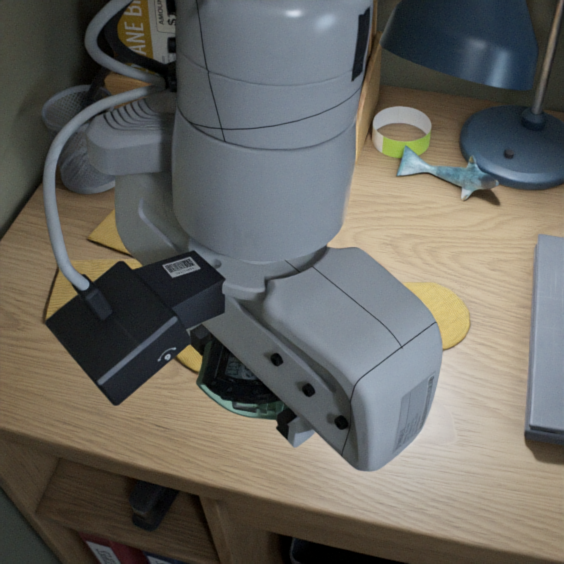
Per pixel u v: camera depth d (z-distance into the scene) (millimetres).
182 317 304
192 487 618
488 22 497
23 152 852
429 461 615
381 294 306
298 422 364
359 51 247
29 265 775
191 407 656
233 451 626
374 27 875
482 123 886
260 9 224
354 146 287
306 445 628
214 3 227
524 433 619
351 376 280
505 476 602
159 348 291
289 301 299
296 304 298
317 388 318
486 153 848
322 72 240
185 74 253
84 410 655
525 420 624
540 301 689
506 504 585
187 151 273
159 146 313
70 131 303
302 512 596
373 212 815
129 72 320
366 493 597
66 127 303
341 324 292
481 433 630
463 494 593
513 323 708
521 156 843
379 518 582
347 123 269
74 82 934
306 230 287
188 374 679
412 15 515
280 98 243
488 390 659
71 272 268
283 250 290
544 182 823
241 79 238
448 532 572
